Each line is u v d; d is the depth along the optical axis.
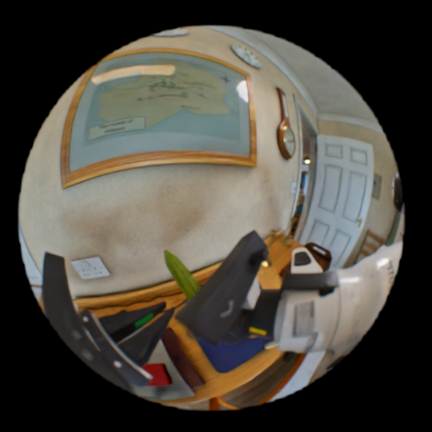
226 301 0.064
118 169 0.191
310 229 1.289
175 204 0.319
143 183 0.252
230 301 0.065
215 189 0.370
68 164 0.101
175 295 0.369
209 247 0.451
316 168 1.044
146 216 0.286
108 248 0.245
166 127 0.215
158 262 0.354
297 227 1.613
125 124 0.159
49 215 0.089
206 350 0.178
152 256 0.334
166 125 0.213
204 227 0.402
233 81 0.213
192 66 0.133
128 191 0.238
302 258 0.104
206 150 0.293
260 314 0.076
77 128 0.077
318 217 1.149
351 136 0.384
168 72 0.122
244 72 0.194
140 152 0.211
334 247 0.930
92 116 0.090
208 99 0.223
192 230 0.381
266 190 0.518
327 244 1.036
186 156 0.268
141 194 0.259
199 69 0.148
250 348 0.171
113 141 0.162
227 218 0.444
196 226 0.384
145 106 0.160
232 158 0.339
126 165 0.199
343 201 0.765
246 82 0.228
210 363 0.137
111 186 0.208
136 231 0.283
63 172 0.096
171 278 0.408
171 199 0.308
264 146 0.413
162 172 0.268
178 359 0.128
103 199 0.205
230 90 0.231
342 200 0.777
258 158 0.419
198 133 0.262
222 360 0.144
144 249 0.312
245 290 0.077
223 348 0.183
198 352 0.172
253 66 0.190
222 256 0.516
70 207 0.145
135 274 0.319
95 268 0.221
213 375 0.095
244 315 0.087
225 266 0.093
